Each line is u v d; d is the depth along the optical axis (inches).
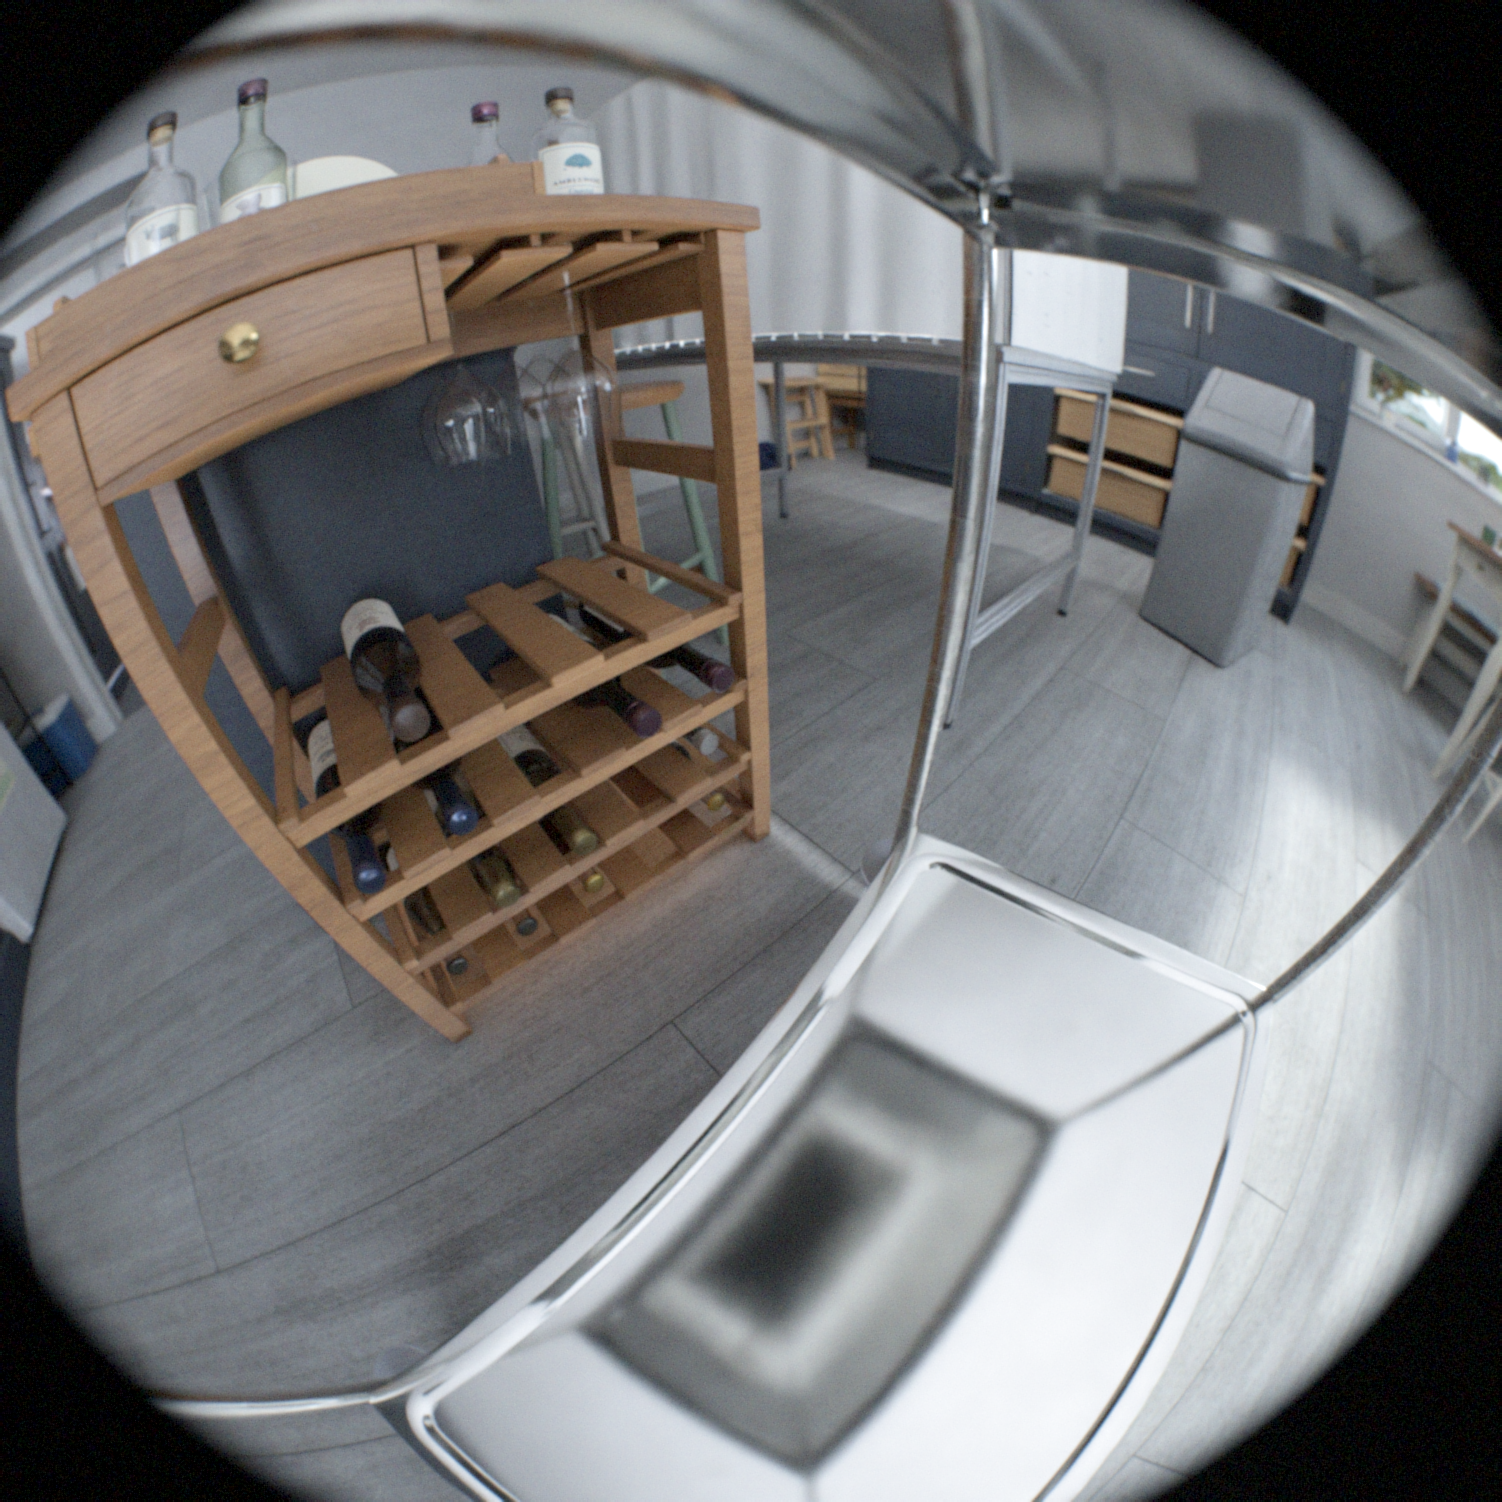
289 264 7.09
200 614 14.95
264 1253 13.20
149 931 28.85
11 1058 13.31
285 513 19.43
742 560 22.89
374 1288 13.69
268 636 21.43
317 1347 9.80
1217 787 33.89
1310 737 36.45
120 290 4.33
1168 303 45.23
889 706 45.04
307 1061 23.19
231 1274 11.25
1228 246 5.18
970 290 10.48
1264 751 36.07
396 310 10.00
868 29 2.18
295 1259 13.61
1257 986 14.38
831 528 79.48
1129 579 64.40
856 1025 17.44
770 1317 9.91
